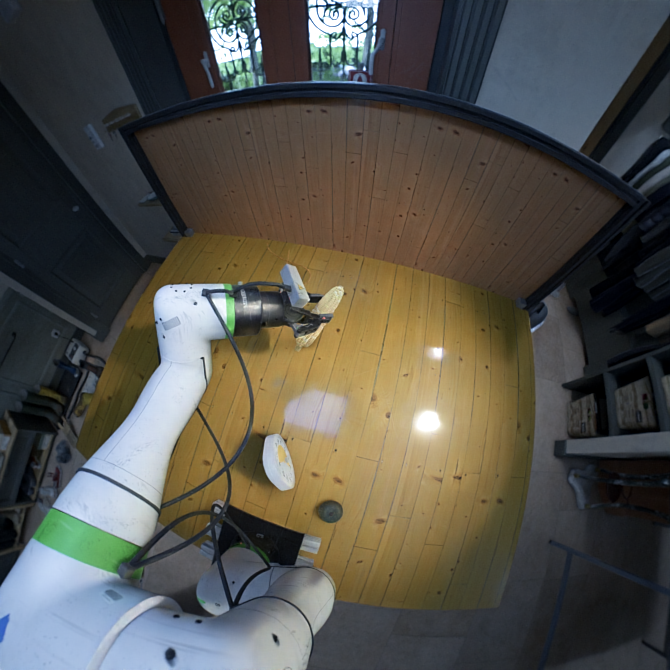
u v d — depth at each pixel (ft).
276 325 1.456
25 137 1.571
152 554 2.933
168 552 0.449
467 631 2.085
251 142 1.907
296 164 2.100
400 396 2.346
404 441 2.136
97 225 4.259
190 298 1.057
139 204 3.419
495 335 2.629
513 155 1.296
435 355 2.536
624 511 2.253
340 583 1.455
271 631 0.286
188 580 2.763
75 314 4.235
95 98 1.596
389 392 2.368
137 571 0.356
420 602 1.286
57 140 2.209
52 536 0.232
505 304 2.840
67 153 2.572
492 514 1.677
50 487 3.082
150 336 2.683
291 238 3.236
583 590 1.888
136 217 4.609
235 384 2.416
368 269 3.084
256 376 2.459
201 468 1.987
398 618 2.477
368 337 2.649
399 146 1.657
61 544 0.232
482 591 1.247
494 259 2.414
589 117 0.880
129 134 1.702
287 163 2.106
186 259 3.290
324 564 1.563
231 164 2.202
